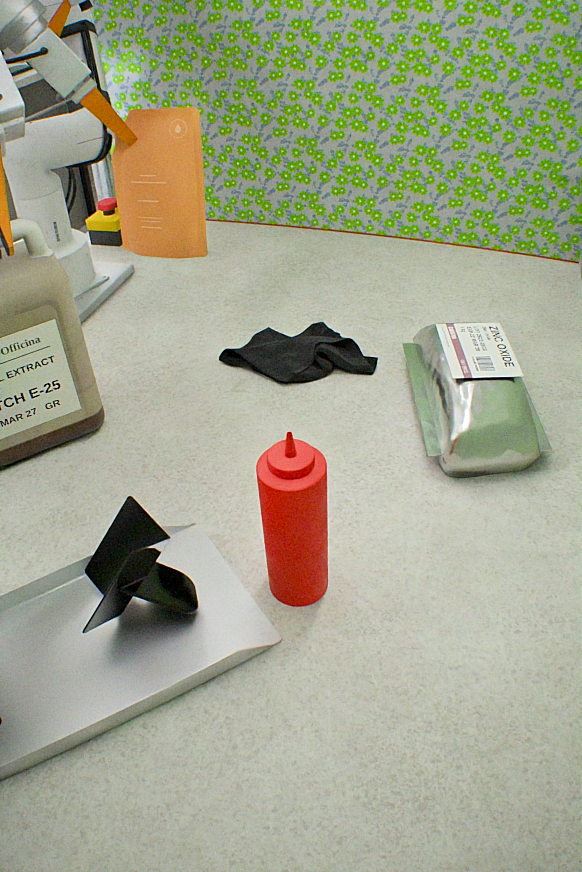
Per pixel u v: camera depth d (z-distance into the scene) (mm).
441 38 934
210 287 1076
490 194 1074
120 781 478
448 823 439
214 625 591
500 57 922
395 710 517
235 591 619
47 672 556
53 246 1003
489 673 536
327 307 1007
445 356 751
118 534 605
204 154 1202
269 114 1111
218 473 745
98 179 1276
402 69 987
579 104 924
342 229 1213
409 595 606
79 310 1015
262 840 439
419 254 1133
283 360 881
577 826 423
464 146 1037
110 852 432
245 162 1187
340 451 762
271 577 594
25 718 520
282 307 1014
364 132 1079
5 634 587
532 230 1088
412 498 700
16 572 646
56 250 1009
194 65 1091
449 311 983
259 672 553
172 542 669
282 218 1238
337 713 519
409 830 438
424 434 733
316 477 510
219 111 1136
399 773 475
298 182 1180
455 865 413
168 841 440
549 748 477
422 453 751
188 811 459
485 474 716
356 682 540
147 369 907
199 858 429
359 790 466
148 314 1022
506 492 697
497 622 575
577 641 550
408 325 958
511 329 939
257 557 651
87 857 429
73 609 609
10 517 706
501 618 578
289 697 533
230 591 620
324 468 517
